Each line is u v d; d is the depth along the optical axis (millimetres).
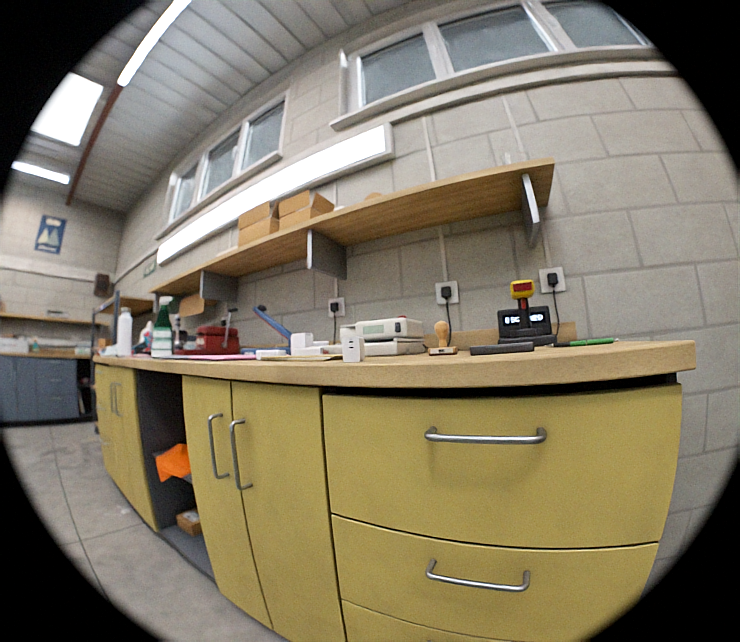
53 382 2108
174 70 1543
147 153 2437
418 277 1092
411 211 945
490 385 318
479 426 331
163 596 559
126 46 1118
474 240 999
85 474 1267
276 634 520
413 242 1116
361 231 1100
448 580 283
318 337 1297
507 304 926
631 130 708
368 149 1199
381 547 373
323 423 453
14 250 1956
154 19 1007
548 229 872
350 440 417
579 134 814
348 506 408
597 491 249
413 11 1234
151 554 765
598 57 732
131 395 928
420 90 1110
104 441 1260
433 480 350
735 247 511
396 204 892
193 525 876
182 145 2483
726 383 512
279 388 496
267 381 492
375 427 399
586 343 431
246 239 1256
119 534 818
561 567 248
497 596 278
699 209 588
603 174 775
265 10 1232
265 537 496
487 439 290
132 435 926
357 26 1447
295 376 460
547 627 229
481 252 984
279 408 493
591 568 228
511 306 919
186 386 671
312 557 433
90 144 1816
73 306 2788
